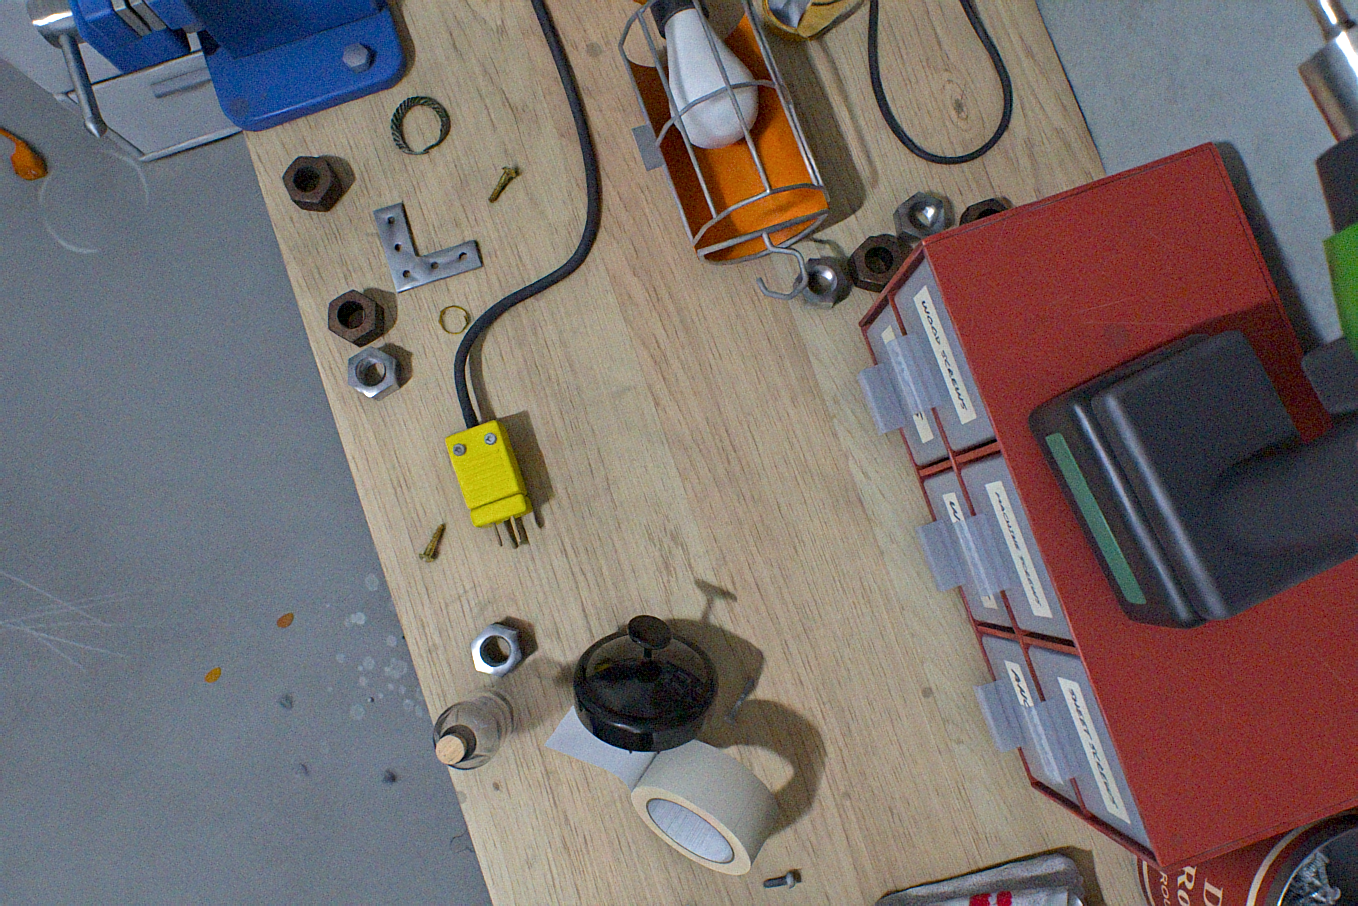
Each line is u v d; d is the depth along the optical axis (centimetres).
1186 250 43.8
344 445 59.0
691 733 50.9
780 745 57.3
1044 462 42.8
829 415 59.2
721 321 59.7
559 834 56.8
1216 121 49.6
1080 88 60.6
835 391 59.3
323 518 148.5
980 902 52.9
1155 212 43.9
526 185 60.5
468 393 57.7
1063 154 60.8
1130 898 56.5
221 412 150.0
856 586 58.2
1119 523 38.0
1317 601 42.3
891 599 58.1
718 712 57.5
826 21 59.2
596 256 60.1
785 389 59.3
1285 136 45.5
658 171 60.6
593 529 58.5
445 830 144.1
